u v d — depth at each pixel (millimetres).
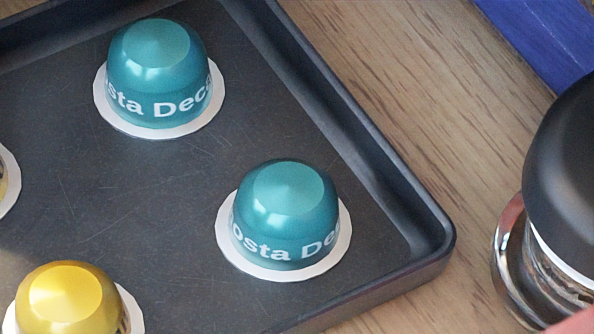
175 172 449
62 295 401
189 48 432
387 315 437
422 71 469
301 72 458
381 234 443
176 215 444
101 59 463
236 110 457
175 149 452
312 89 456
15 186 445
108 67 439
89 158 450
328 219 419
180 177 448
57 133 453
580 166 365
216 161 451
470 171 456
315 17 475
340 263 439
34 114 455
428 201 427
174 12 470
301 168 418
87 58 463
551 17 440
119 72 434
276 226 415
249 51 465
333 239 433
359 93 465
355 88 466
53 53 464
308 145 453
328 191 418
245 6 468
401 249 441
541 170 368
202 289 435
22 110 456
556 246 376
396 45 472
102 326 404
